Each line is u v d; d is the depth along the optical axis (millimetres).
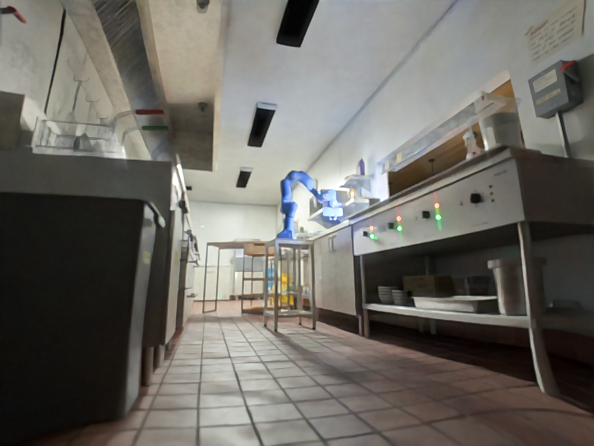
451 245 1908
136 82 2815
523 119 1878
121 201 968
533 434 807
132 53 2539
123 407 875
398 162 3151
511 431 803
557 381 1211
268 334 2561
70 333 869
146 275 1108
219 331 2733
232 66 3336
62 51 1799
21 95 1293
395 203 1991
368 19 2710
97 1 1876
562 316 1193
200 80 3513
